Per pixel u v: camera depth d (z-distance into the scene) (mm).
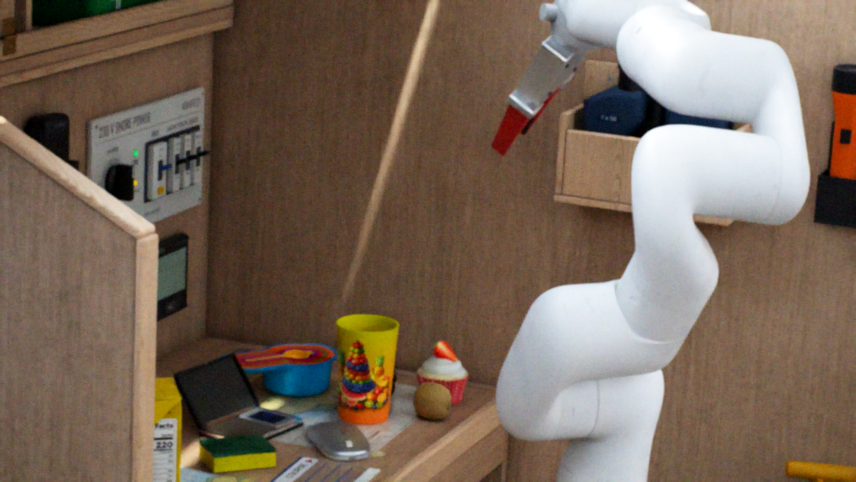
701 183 2163
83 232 1967
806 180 2193
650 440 2380
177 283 3145
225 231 3239
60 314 1994
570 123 2915
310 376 3019
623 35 2343
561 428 2333
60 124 2763
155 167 3034
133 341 1971
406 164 3108
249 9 3150
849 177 2830
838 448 2956
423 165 3099
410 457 2825
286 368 3011
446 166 3086
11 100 2719
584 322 2236
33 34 2688
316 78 3133
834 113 2865
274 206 3200
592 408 2334
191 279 3219
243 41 3164
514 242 3071
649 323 2240
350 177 3145
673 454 3047
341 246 3173
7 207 1992
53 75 2799
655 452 3057
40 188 1975
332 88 3127
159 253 3085
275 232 3209
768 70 2237
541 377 2271
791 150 2195
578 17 2463
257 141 3189
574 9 2470
